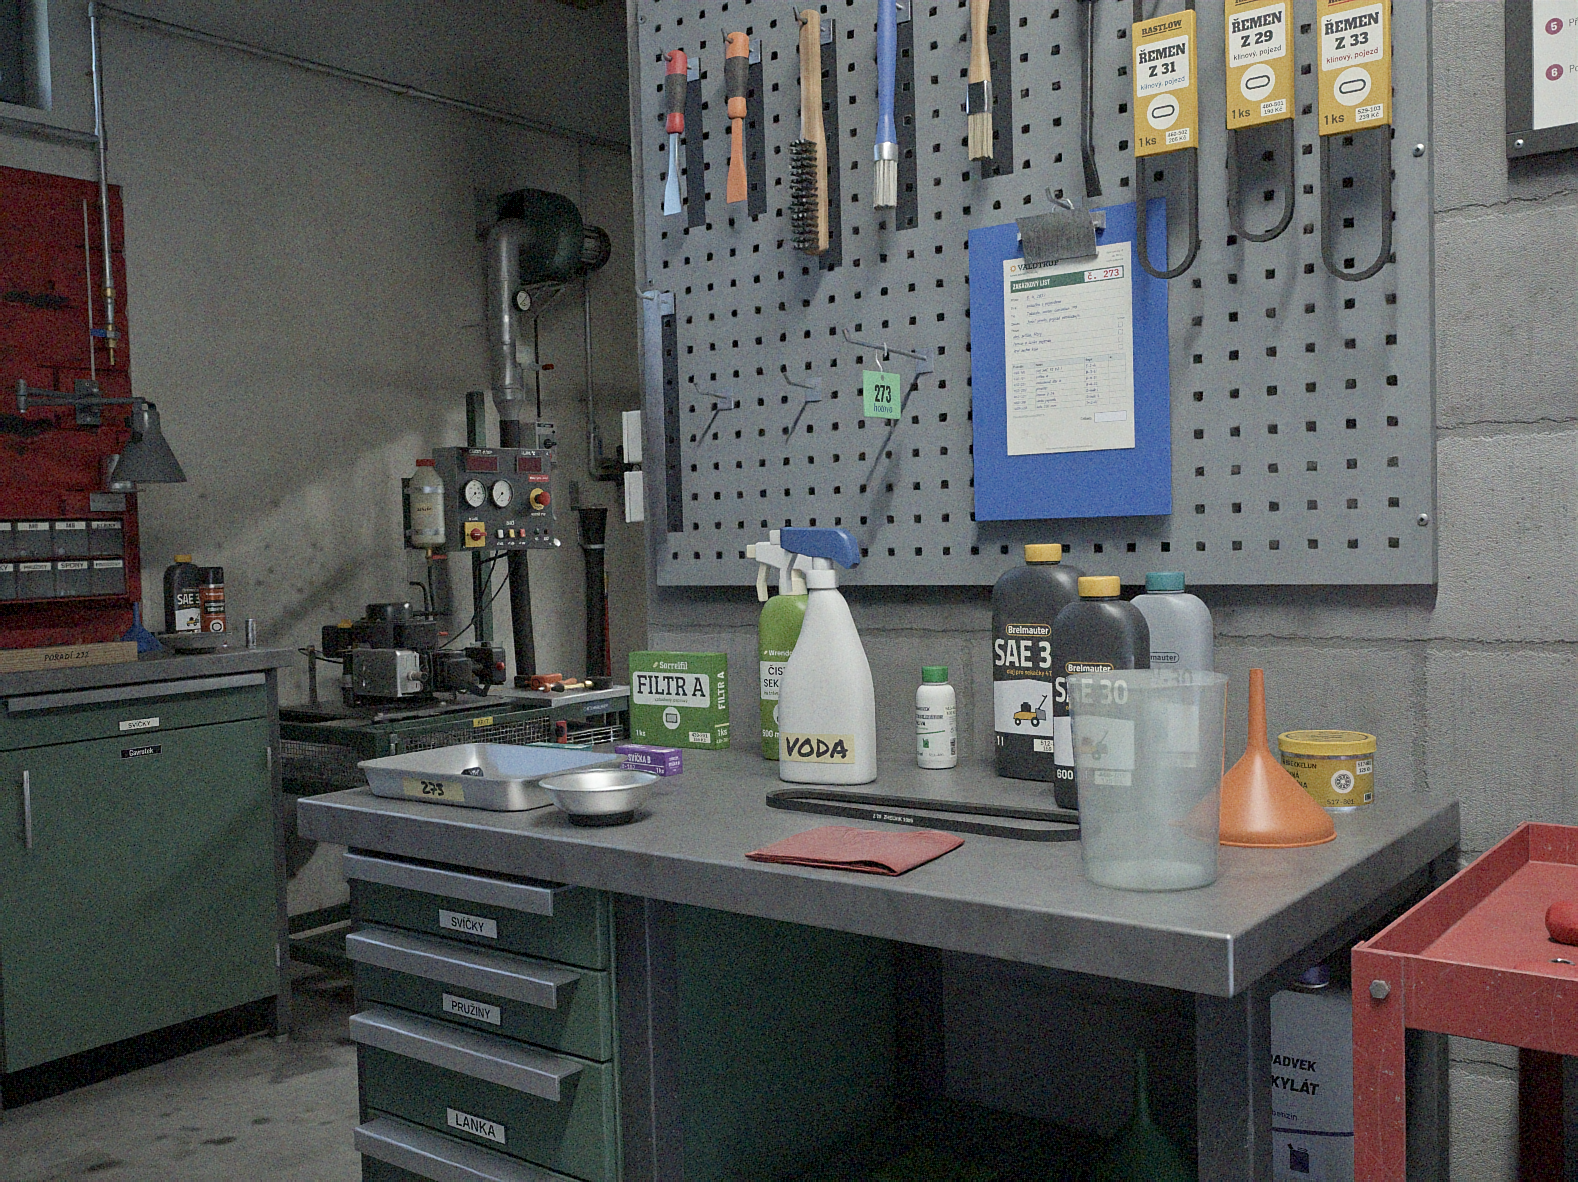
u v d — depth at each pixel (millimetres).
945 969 1779
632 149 2010
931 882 1124
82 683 2986
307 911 4220
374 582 4395
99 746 3047
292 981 3889
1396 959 939
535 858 1357
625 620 5226
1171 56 1447
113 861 3071
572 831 1361
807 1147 1612
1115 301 1545
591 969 1379
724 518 1917
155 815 3143
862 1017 1692
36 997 2949
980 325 1645
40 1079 3217
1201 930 972
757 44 1842
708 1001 1483
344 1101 3038
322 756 3556
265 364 4110
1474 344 1380
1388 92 1327
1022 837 1265
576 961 1382
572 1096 1395
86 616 3726
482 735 4023
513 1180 1412
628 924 1366
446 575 4605
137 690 3077
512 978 1386
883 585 1798
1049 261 1588
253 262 4079
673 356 1955
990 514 1650
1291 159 1394
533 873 1360
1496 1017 907
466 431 4665
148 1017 3132
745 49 1816
